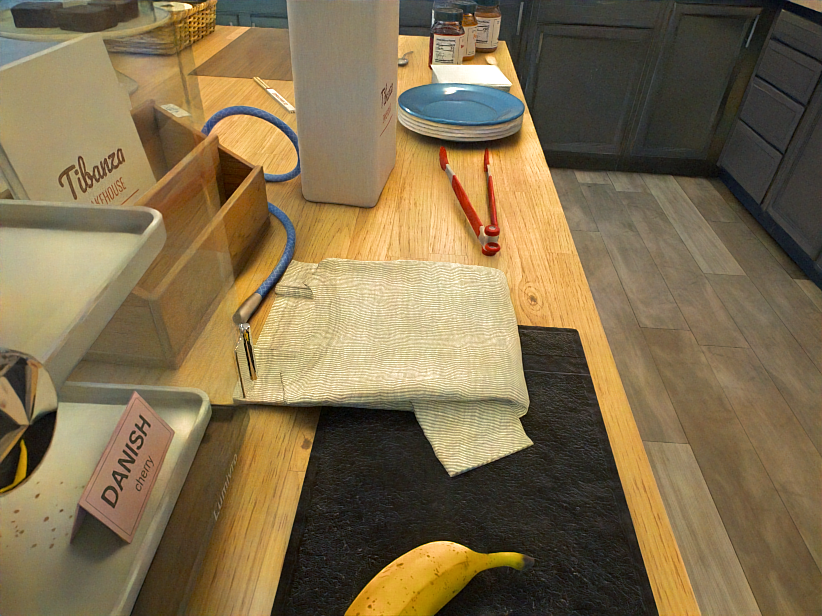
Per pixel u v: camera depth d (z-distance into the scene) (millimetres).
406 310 484
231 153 577
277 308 503
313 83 590
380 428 398
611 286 2209
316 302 503
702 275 2297
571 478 370
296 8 547
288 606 299
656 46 2648
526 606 303
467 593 307
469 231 634
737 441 1608
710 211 2760
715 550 1338
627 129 2891
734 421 1668
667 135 2887
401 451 382
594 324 508
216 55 1187
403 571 281
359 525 338
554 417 412
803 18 2319
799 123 2334
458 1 1197
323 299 505
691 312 2092
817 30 2225
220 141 816
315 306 501
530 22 2618
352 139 620
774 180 2467
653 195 2880
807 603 1247
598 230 2565
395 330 462
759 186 2542
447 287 506
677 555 334
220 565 319
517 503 354
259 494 356
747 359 1892
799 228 2264
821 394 1773
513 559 305
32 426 106
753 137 2619
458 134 802
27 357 107
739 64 2655
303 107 606
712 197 2887
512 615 299
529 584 313
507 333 465
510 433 393
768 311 2115
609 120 2858
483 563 302
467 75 1026
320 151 635
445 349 436
